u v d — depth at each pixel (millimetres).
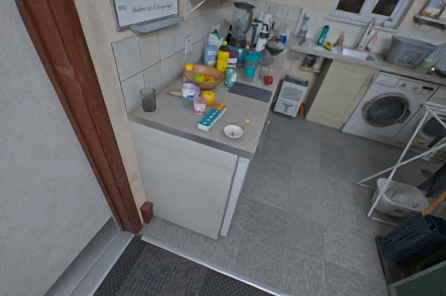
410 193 1864
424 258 1416
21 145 664
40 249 854
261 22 1928
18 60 587
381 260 1511
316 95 2585
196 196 1196
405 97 2269
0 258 706
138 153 1111
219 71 1246
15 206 705
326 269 1418
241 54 1511
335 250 1529
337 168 2219
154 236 1431
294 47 2290
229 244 1459
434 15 2102
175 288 1216
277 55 1900
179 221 1475
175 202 1319
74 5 570
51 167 787
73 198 937
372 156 2466
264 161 2150
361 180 1992
